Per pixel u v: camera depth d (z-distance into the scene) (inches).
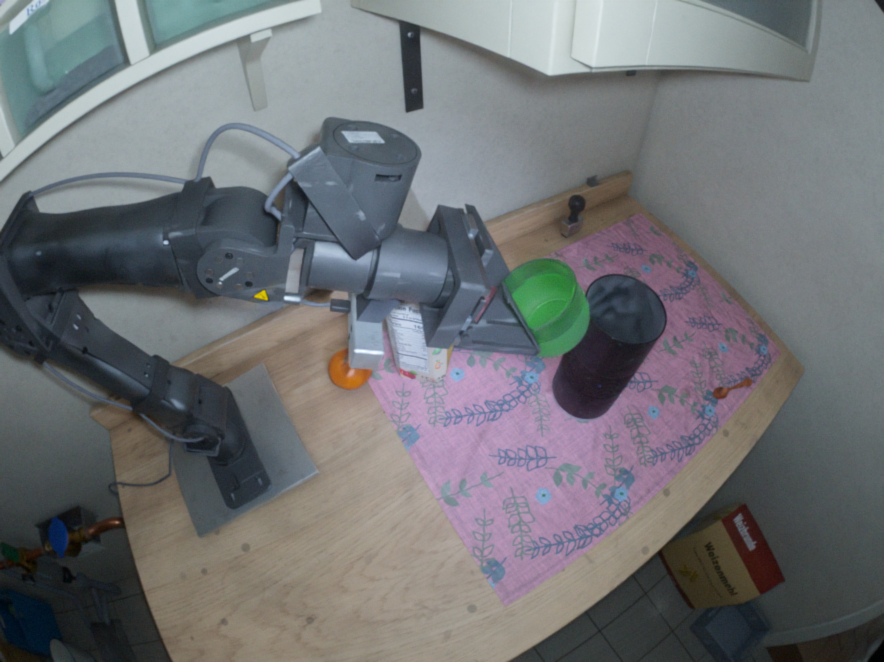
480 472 21.08
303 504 20.15
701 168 27.59
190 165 15.71
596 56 6.79
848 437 20.36
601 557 17.89
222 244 9.27
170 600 16.08
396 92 18.65
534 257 30.20
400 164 9.11
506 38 8.05
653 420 22.19
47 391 17.71
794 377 22.94
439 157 23.17
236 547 18.50
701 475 19.86
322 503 20.21
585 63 7.11
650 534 18.27
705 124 25.04
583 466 20.92
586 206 33.11
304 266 11.35
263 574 17.72
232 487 19.45
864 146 12.53
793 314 24.27
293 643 15.53
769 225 23.74
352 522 19.62
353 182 9.05
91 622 33.77
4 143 5.12
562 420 22.61
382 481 20.96
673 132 28.35
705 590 34.91
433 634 16.08
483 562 18.22
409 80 18.26
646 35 6.80
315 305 14.30
